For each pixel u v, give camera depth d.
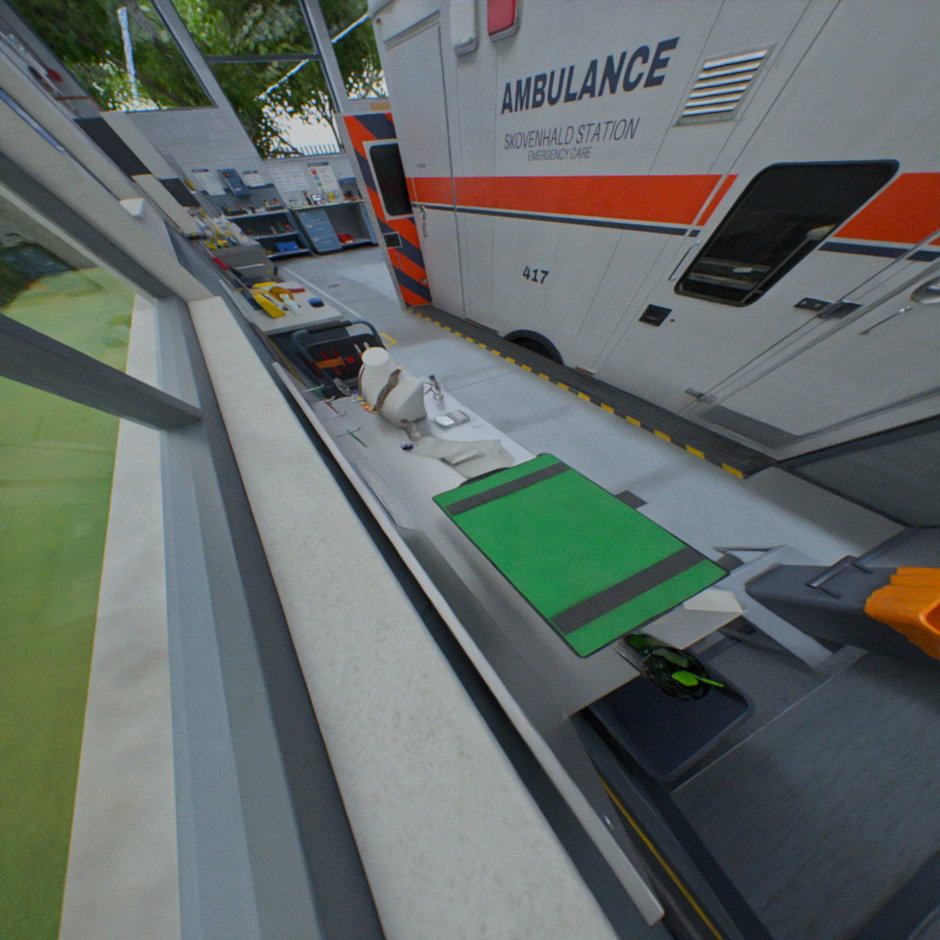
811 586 0.649
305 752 0.187
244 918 0.137
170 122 3.742
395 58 1.555
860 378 1.052
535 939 0.146
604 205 1.288
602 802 0.219
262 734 0.182
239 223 4.884
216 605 0.238
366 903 0.154
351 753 0.196
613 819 0.210
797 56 0.731
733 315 1.208
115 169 1.634
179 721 0.189
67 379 0.297
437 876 0.160
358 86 6.447
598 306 1.670
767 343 1.188
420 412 0.737
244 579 0.254
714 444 1.725
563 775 0.203
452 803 0.178
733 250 2.392
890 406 1.039
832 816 0.466
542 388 2.071
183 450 0.375
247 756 0.175
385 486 0.558
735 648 0.934
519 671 0.319
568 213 1.432
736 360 1.319
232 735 0.182
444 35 1.300
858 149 0.754
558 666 0.391
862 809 0.460
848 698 0.637
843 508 1.292
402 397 0.601
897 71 0.655
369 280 4.180
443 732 0.200
